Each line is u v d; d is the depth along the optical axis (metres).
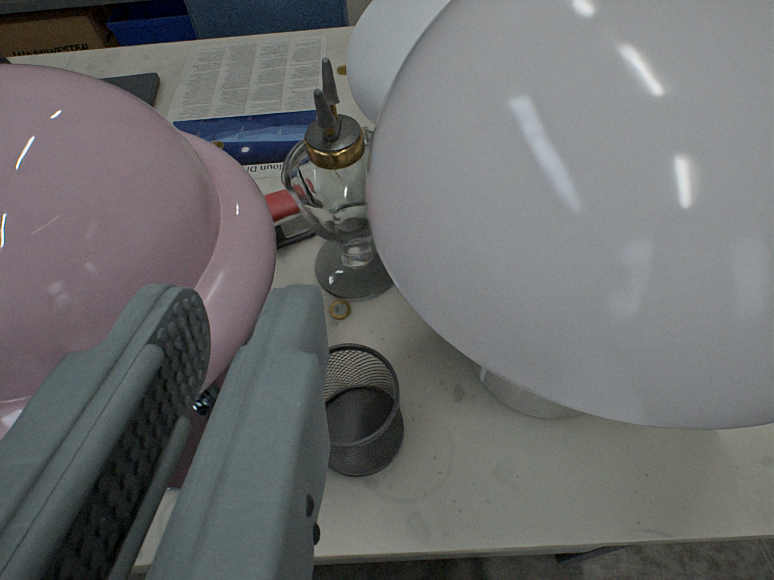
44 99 0.225
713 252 0.163
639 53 0.173
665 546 1.029
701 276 0.166
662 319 0.174
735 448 0.419
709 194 0.161
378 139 0.261
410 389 0.469
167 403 0.103
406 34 0.409
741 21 0.172
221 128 0.711
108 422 0.081
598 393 0.201
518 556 1.038
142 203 0.234
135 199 0.231
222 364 0.270
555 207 0.178
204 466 0.073
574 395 0.208
